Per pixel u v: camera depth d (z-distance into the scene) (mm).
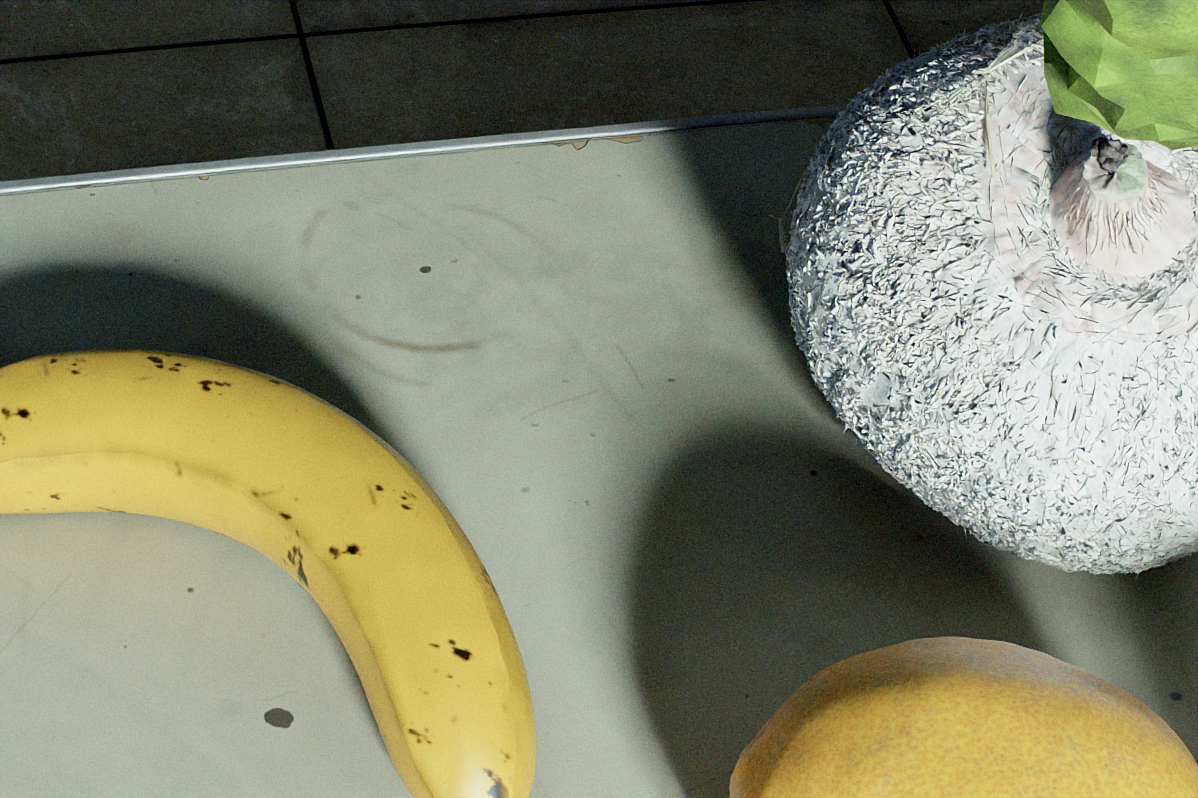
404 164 689
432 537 562
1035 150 560
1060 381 553
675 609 602
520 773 546
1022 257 554
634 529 616
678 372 650
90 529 601
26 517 601
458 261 668
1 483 585
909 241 562
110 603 588
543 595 601
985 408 560
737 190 694
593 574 606
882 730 501
